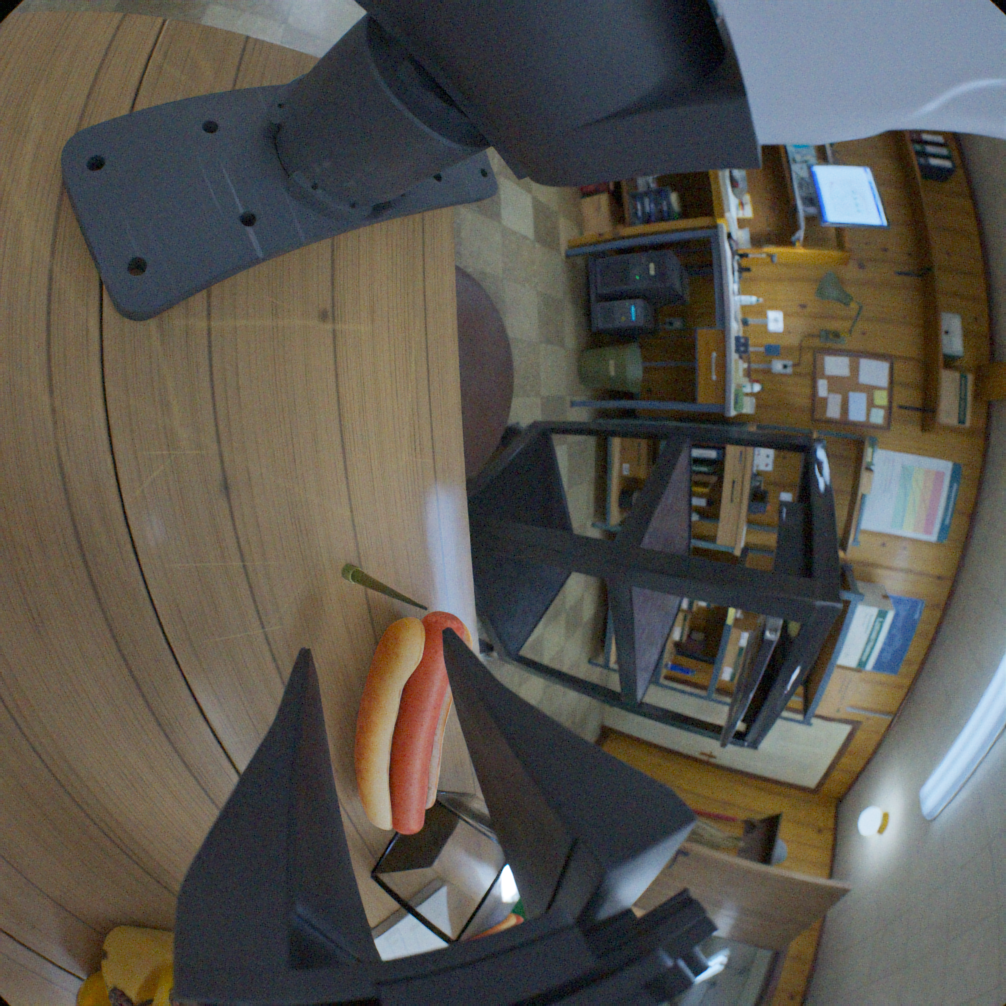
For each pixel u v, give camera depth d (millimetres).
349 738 166
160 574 96
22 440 54
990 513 1031
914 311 1183
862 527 1657
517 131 60
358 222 121
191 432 100
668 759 2830
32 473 58
